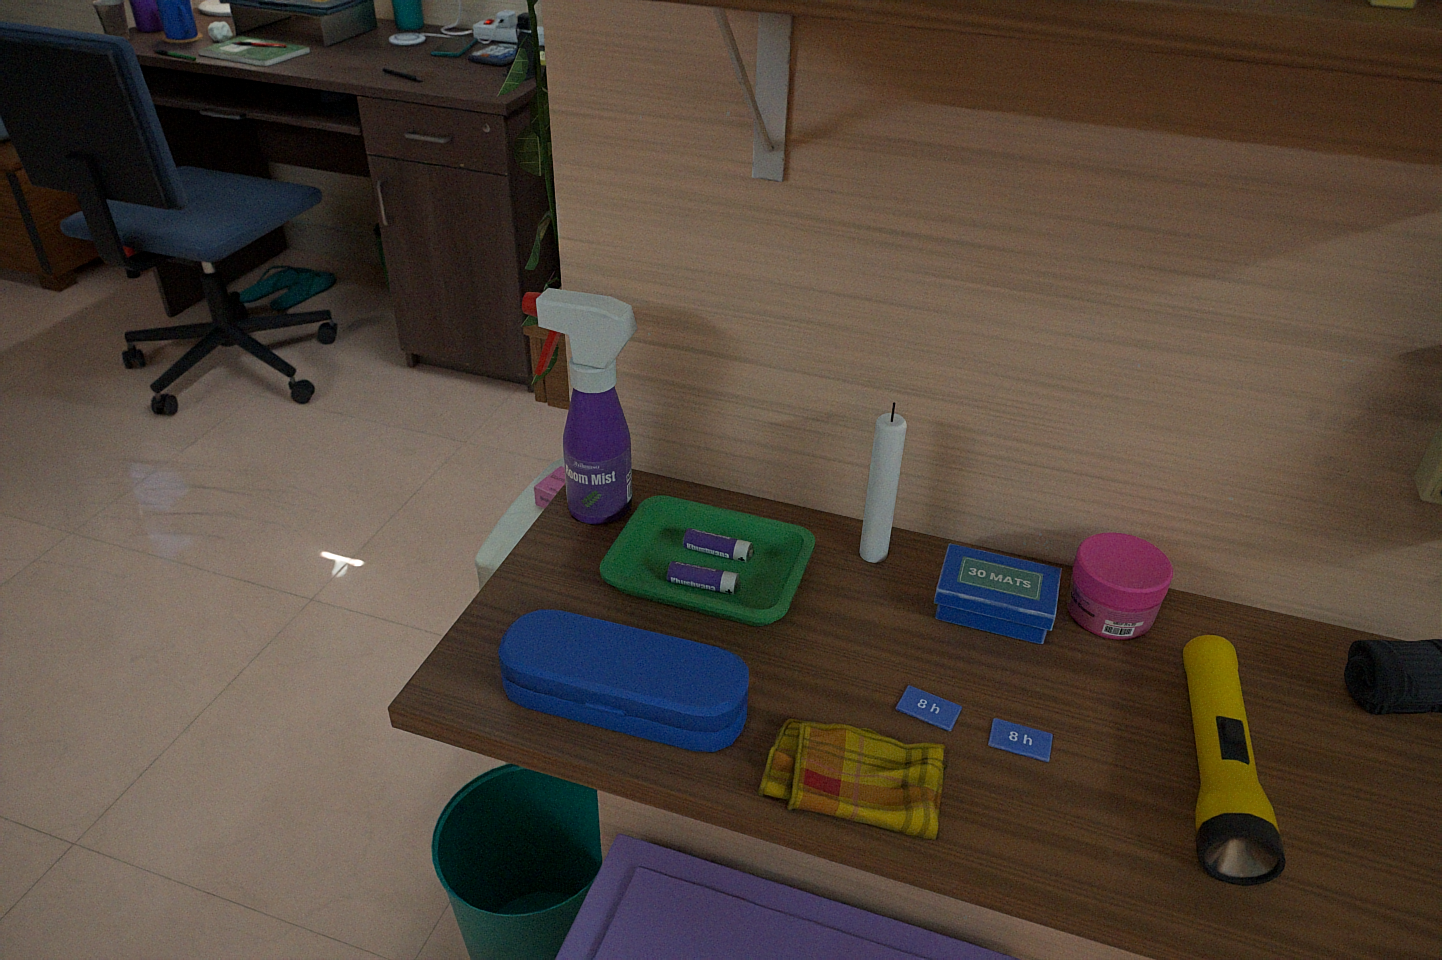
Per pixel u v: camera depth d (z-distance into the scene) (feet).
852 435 2.491
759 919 3.323
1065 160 1.998
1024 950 3.347
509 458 8.486
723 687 1.997
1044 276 2.133
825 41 2.019
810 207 2.213
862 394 2.421
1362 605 2.307
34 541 7.531
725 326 2.439
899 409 2.411
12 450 8.413
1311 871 1.845
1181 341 2.116
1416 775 2.018
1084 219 2.046
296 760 6.049
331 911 5.307
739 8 1.490
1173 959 1.751
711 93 2.147
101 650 6.700
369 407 9.040
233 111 8.600
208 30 8.867
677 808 1.965
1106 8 1.343
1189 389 2.165
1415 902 1.801
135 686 6.466
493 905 5.271
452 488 8.149
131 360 9.359
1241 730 1.942
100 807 5.765
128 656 6.664
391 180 8.433
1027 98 1.959
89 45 7.026
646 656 2.057
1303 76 1.799
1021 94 1.959
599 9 2.126
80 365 9.482
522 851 5.225
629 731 2.034
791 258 2.291
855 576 2.440
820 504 2.634
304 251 11.509
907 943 3.298
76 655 6.660
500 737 2.039
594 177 2.337
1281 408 2.126
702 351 2.497
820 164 2.155
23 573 7.259
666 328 2.494
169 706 6.346
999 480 2.429
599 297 2.310
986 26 1.400
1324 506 2.210
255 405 9.023
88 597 7.084
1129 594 2.205
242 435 8.657
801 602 2.365
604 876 3.460
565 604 2.342
